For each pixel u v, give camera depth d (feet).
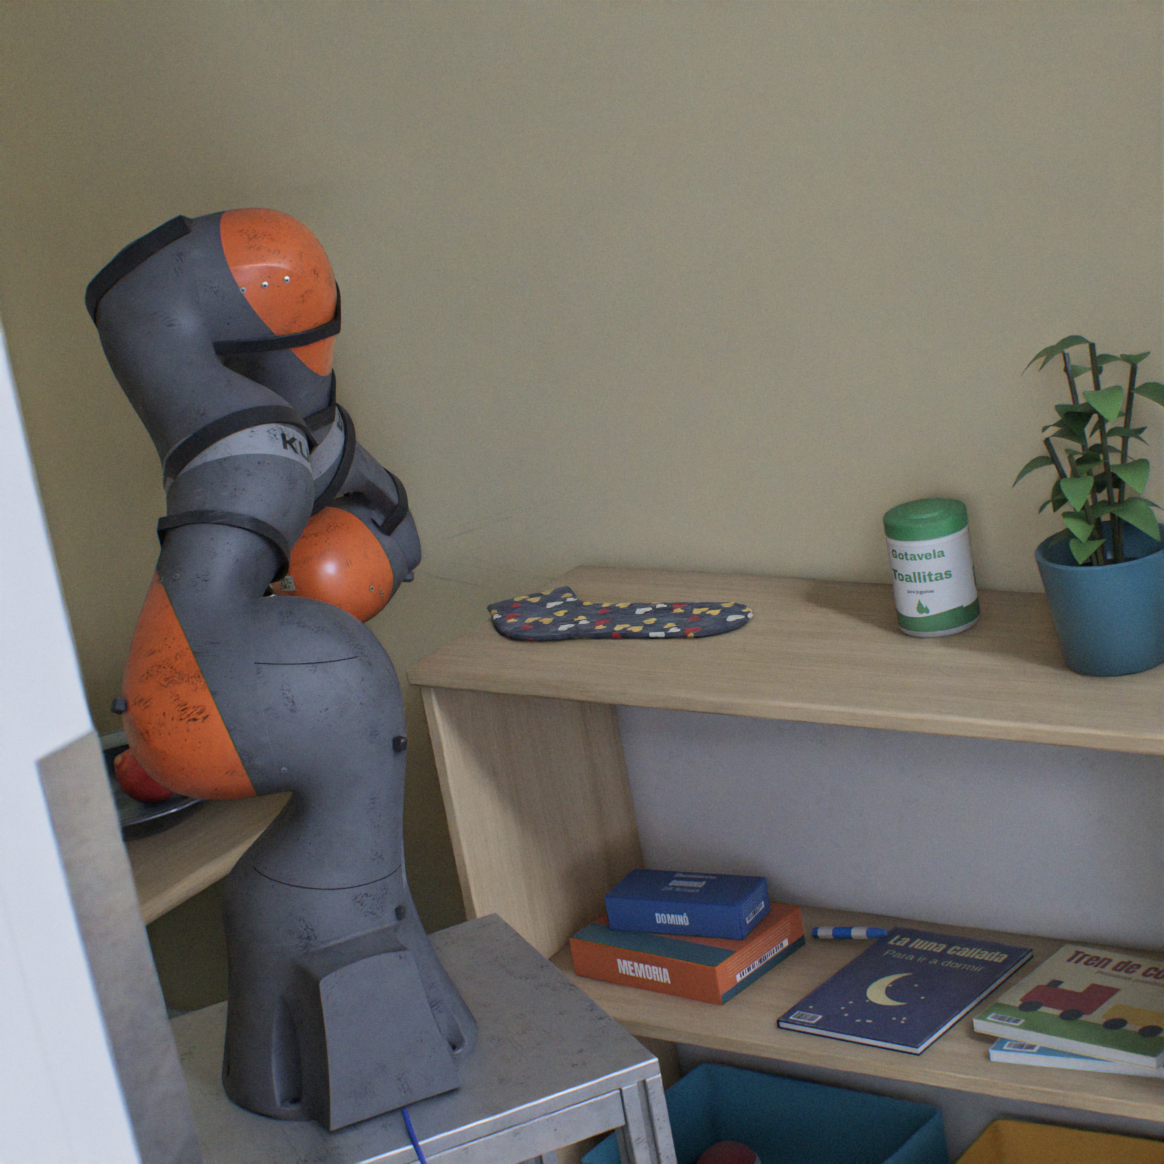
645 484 10.248
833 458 9.731
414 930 8.542
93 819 4.651
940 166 9.092
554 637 9.730
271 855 8.386
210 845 10.833
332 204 10.661
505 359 10.429
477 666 9.629
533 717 10.198
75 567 12.237
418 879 11.646
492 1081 8.427
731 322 9.784
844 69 9.174
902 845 10.025
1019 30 8.756
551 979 9.014
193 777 8.197
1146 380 8.921
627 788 10.671
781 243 9.552
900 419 9.517
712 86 9.495
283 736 8.132
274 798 11.184
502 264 10.284
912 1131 10.302
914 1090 10.380
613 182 9.870
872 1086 10.492
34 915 4.563
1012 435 9.282
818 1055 9.310
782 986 9.796
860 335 9.495
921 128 9.084
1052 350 8.419
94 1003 4.676
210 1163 8.223
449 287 10.466
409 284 10.574
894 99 9.105
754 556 10.073
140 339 8.724
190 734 8.133
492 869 10.052
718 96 9.495
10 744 4.508
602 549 10.469
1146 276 8.795
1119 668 8.527
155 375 8.662
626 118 9.745
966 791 9.782
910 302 9.336
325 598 9.621
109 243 11.434
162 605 8.301
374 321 10.739
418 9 10.105
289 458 8.541
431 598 11.058
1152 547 8.691
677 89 9.581
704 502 10.120
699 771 10.457
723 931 9.879
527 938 10.229
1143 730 8.125
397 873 8.462
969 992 9.436
